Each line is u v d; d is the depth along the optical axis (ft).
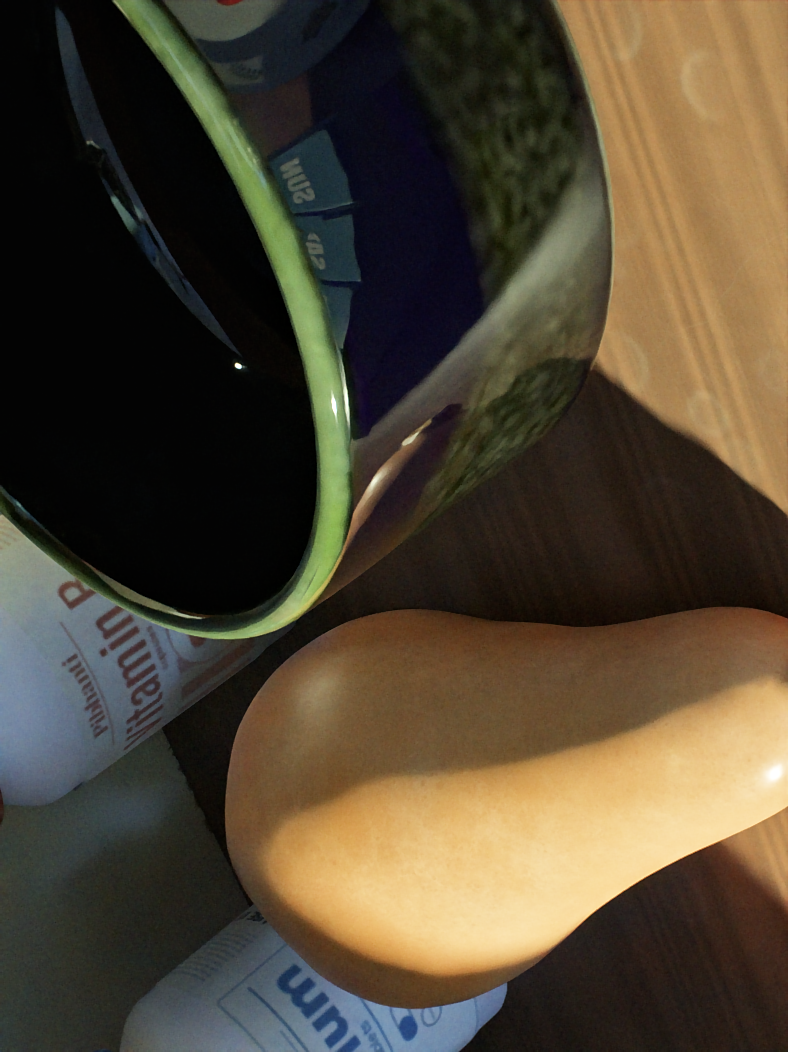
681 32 0.874
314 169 0.749
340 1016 1.344
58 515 1.037
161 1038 1.333
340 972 1.115
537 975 1.417
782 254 0.899
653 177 0.931
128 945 1.652
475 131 0.795
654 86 0.901
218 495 1.045
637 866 1.030
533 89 0.814
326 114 0.753
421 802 1.051
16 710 1.219
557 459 1.093
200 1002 1.339
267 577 0.951
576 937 1.350
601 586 1.125
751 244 0.909
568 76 0.826
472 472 0.894
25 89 1.074
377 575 1.290
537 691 1.032
